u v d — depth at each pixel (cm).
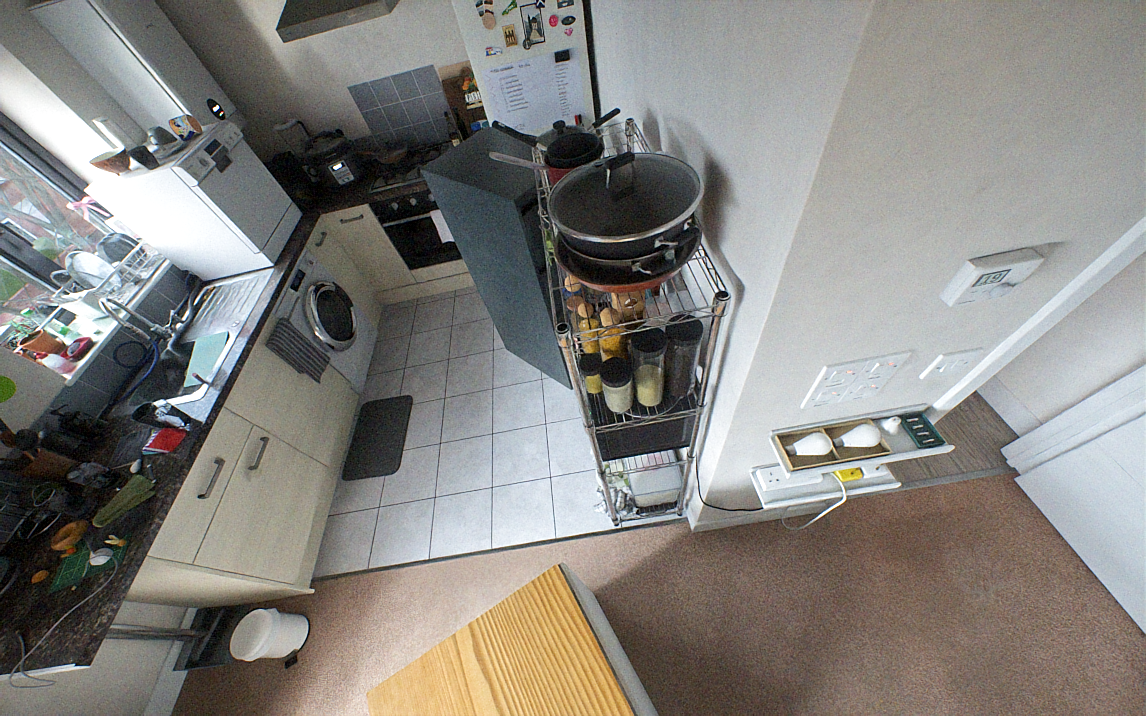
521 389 254.7
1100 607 146.0
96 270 197.5
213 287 224.7
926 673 143.9
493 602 183.4
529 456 225.1
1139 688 132.6
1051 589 151.4
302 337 219.4
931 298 70.5
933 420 110.4
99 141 199.8
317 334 236.6
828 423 105.9
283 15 199.9
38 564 134.3
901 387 96.2
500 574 190.1
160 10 209.5
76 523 137.8
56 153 201.9
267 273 223.3
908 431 102.8
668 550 183.3
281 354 208.2
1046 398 172.4
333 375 248.4
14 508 146.0
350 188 272.9
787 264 60.3
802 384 89.8
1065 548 158.0
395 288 322.8
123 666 167.9
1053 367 167.4
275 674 181.7
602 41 175.4
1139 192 56.7
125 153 184.2
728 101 67.8
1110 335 147.1
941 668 143.9
